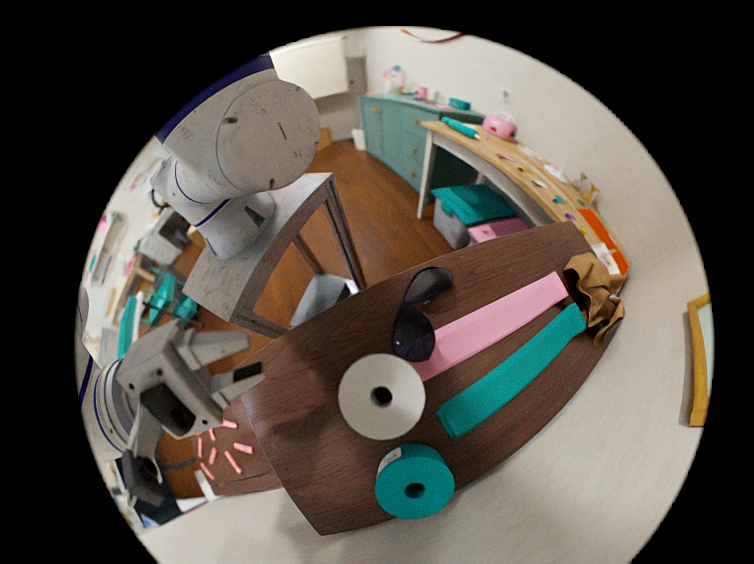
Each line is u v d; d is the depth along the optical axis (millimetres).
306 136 117
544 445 196
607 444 102
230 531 198
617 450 81
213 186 91
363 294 249
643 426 63
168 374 68
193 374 95
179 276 983
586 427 156
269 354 236
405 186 1294
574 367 227
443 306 245
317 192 323
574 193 393
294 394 226
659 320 108
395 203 1247
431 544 137
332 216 461
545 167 412
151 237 665
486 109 429
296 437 216
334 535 202
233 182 94
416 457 172
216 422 116
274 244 295
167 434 894
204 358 97
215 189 98
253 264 276
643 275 263
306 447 214
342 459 212
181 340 81
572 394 219
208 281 276
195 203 119
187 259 1271
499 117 367
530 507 117
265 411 222
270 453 211
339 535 200
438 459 177
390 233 1186
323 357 235
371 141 1177
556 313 244
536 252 265
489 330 237
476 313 242
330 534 186
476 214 868
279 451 212
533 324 240
